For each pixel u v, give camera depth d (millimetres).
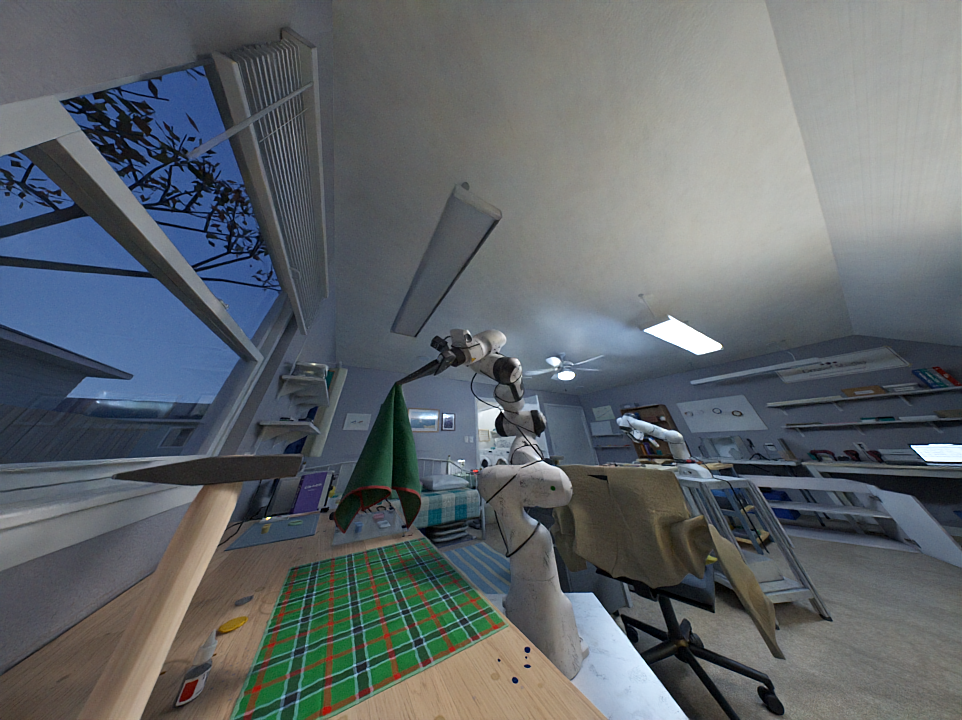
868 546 1942
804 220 1297
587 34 687
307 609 385
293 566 530
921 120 782
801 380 3032
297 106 523
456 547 2123
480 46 703
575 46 708
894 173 963
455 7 640
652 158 994
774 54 732
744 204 1199
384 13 646
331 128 855
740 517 1987
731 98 824
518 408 878
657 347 3019
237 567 532
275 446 1295
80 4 211
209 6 321
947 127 779
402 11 644
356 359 3166
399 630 336
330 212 1120
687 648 914
